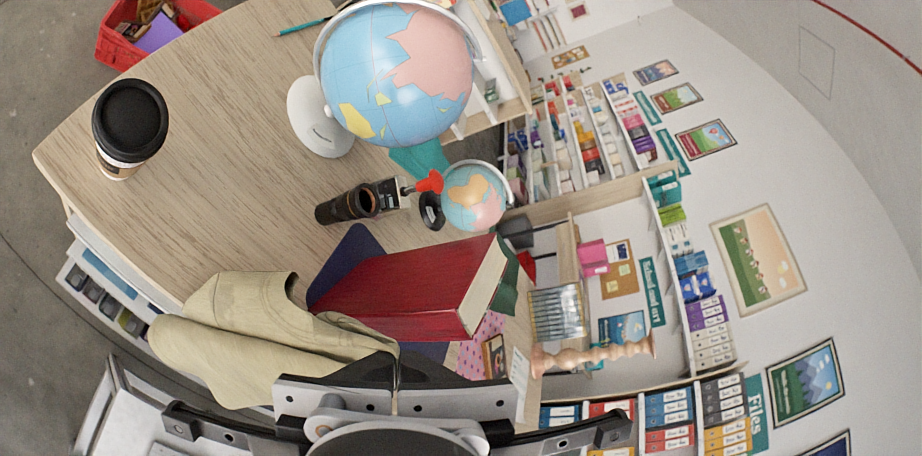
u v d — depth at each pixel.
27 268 0.426
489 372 0.636
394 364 0.146
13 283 0.364
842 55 1.129
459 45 0.349
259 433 0.078
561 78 4.850
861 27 0.730
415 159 0.674
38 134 0.542
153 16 0.925
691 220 2.419
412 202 0.625
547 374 2.232
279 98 0.422
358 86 0.327
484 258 0.320
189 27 1.159
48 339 0.413
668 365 1.724
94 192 0.191
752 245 1.820
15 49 0.443
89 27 0.734
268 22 0.435
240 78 0.372
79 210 0.174
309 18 0.520
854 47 0.930
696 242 2.249
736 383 1.093
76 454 0.262
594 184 3.120
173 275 0.239
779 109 2.290
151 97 0.182
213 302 0.229
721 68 3.295
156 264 0.228
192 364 0.233
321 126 0.457
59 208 0.581
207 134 0.315
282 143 0.407
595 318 2.413
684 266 1.985
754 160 2.254
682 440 1.078
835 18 1.060
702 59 3.654
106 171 0.184
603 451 1.342
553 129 4.283
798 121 2.019
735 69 3.103
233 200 0.324
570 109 4.206
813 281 1.202
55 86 0.609
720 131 2.758
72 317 0.518
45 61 0.567
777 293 1.414
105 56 0.768
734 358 1.256
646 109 3.757
